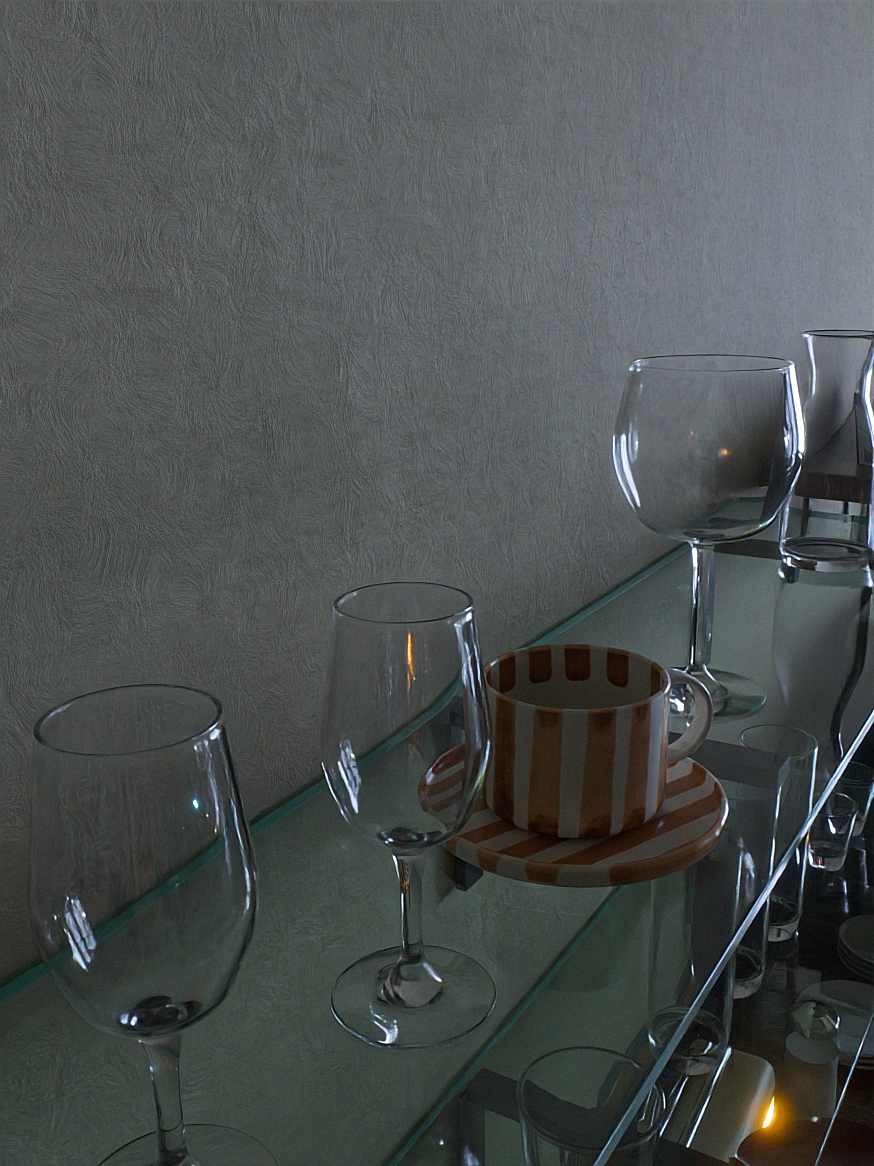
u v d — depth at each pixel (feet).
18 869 1.441
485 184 2.192
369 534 2.013
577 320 2.619
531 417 2.487
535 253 2.402
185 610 1.639
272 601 1.805
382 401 1.992
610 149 2.649
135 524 1.534
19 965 1.464
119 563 1.519
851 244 4.782
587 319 2.664
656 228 2.948
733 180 3.409
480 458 2.317
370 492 1.998
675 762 1.846
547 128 2.374
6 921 1.436
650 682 1.819
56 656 1.448
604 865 1.597
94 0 1.365
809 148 4.055
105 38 1.386
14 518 1.366
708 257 3.312
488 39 2.131
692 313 3.260
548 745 1.651
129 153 1.441
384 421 2.006
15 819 1.427
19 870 1.443
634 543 3.111
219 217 1.592
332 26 1.744
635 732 1.658
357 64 1.809
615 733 1.643
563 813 1.674
